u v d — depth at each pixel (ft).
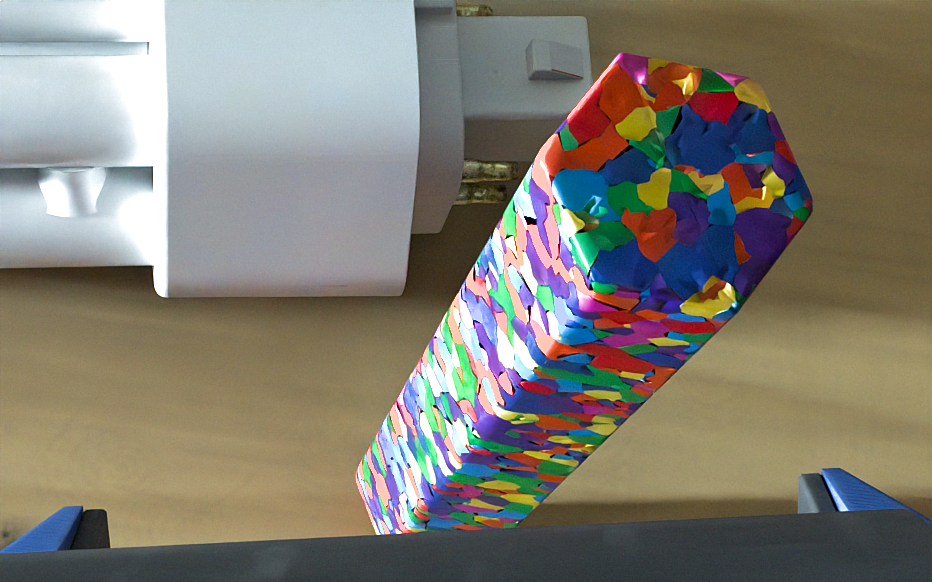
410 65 0.747
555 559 0.287
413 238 0.887
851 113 0.940
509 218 0.487
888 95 0.945
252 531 0.841
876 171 0.934
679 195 0.457
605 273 0.449
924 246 0.928
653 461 0.878
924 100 0.948
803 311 0.909
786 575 0.280
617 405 0.532
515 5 0.925
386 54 0.747
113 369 0.849
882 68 0.949
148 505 0.836
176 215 0.755
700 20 0.939
